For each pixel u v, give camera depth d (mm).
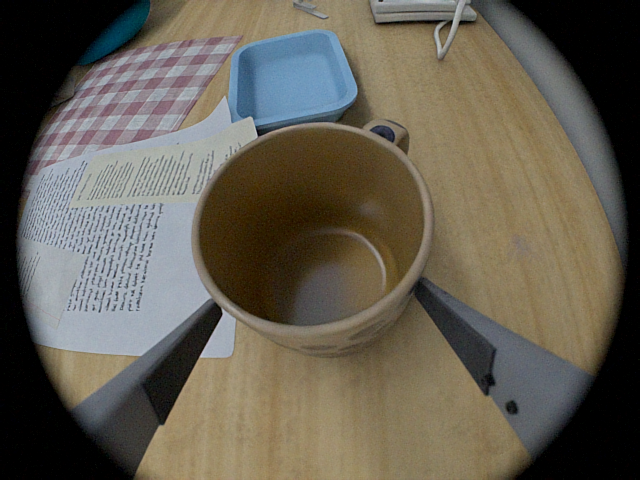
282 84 266
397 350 155
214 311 96
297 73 272
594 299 150
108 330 178
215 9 391
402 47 280
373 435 137
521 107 225
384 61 271
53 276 202
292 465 134
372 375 150
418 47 278
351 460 133
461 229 182
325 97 250
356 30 306
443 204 191
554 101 230
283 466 135
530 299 157
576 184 186
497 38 278
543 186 189
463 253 174
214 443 142
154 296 185
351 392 148
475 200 190
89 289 193
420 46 279
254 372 158
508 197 188
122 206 224
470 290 164
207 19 376
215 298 81
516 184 192
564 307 151
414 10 283
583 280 156
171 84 299
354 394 147
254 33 331
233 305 79
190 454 140
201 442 143
